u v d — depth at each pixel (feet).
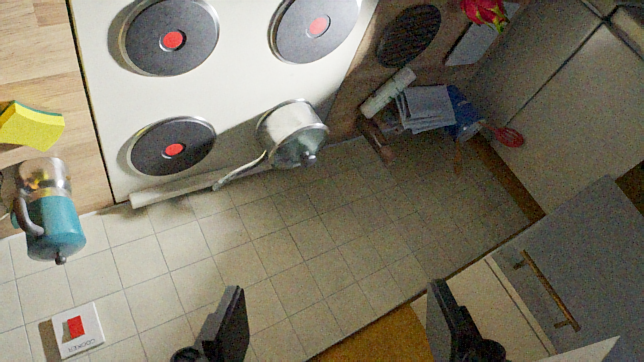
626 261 2.701
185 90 2.237
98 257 2.581
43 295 2.331
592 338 2.197
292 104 2.829
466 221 3.790
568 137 3.611
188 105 2.353
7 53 1.492
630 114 3.068
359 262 3.174
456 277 2.587
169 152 2.603
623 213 3.018
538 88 3.742
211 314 0.537
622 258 2.705
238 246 2.941
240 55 2.230
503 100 4.115
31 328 2.201
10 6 1.348
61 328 2.228
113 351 2.288
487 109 4.317
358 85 3.169
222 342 0.455
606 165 3.360
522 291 2.211
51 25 1.510
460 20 3.115
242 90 2.492
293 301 2.825
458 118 3.934
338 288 2.989
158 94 2.154
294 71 2.598
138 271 2.615
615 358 1.571
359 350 2.790
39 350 2.149
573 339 2.121
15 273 2.342
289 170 3.498
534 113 3.851
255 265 2.896
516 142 4.038
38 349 2.150
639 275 2.661
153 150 2.491
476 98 4.401
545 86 3.672
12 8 1.358
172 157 2.661
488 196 4.092
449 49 3.433
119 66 1.864
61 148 2.097
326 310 2.860
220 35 2.036
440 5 2.806
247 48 2.213
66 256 2.021
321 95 3.003
